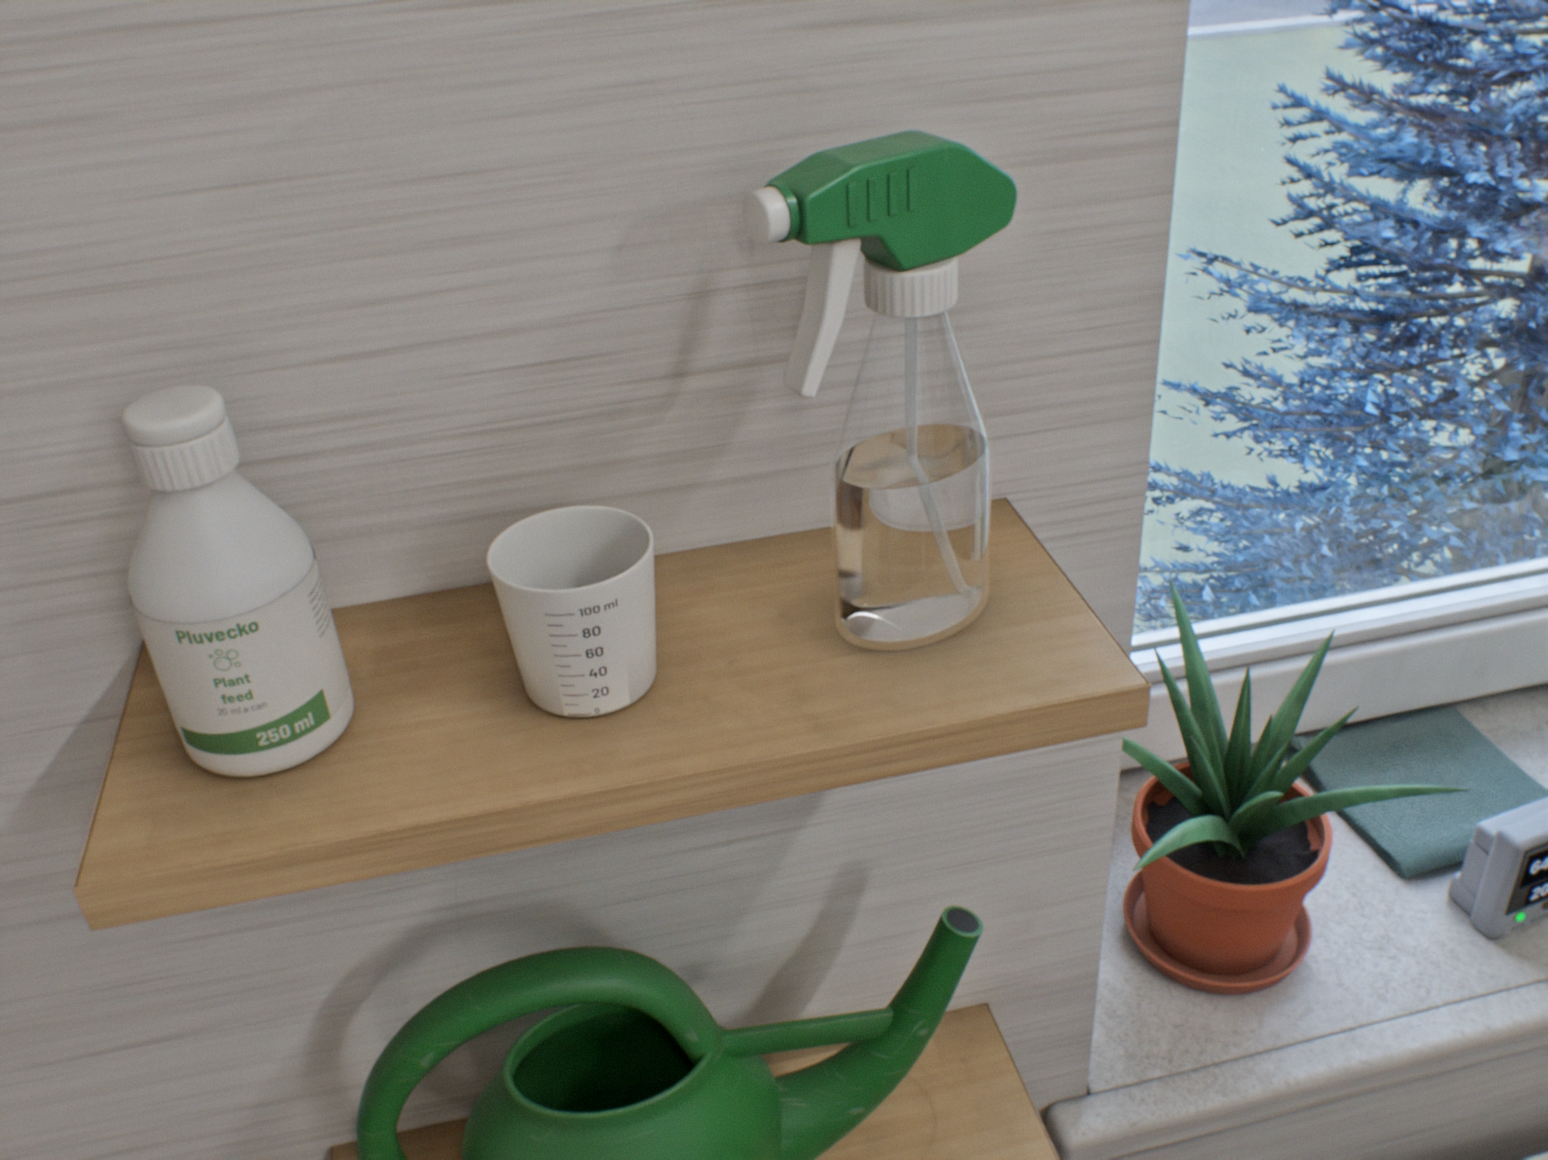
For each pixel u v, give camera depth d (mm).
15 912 631
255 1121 734
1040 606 558
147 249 497
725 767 485
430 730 512
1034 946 800
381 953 693
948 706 506
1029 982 815
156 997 675
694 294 552
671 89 510
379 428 552
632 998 601
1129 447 636
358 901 672
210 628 457
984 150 548
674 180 527
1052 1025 841
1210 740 900
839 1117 670
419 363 542
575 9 488
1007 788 730
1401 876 1020
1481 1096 998
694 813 493
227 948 669
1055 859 766
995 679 518
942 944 638
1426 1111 991
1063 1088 877
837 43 514
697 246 543
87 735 593
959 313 583
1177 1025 920
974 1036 795
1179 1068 891
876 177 441
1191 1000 936
